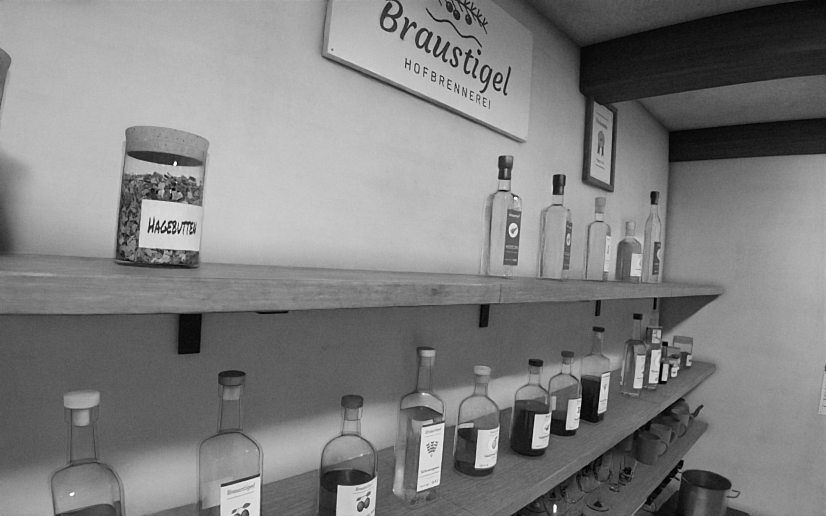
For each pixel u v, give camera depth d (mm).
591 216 1477
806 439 1601
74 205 493
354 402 559
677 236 2057
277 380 700
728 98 1597
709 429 1895
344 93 757
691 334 1987
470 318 1042
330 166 747
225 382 455
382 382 858
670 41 1166
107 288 297
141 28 528
